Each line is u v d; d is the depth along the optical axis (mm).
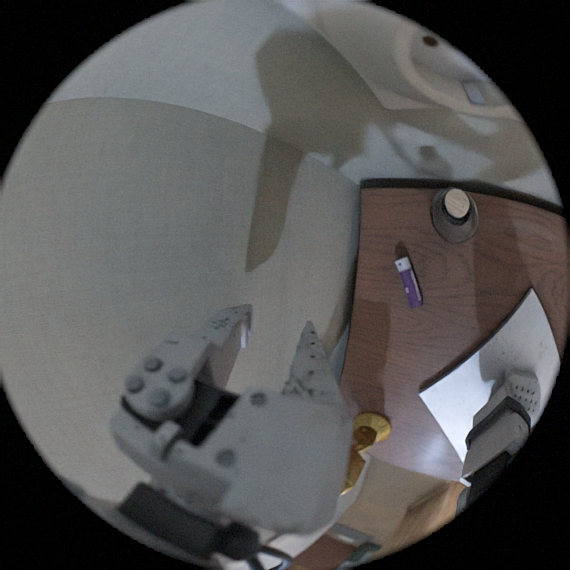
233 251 135
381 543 675
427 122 77
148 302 99
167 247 103
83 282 71
